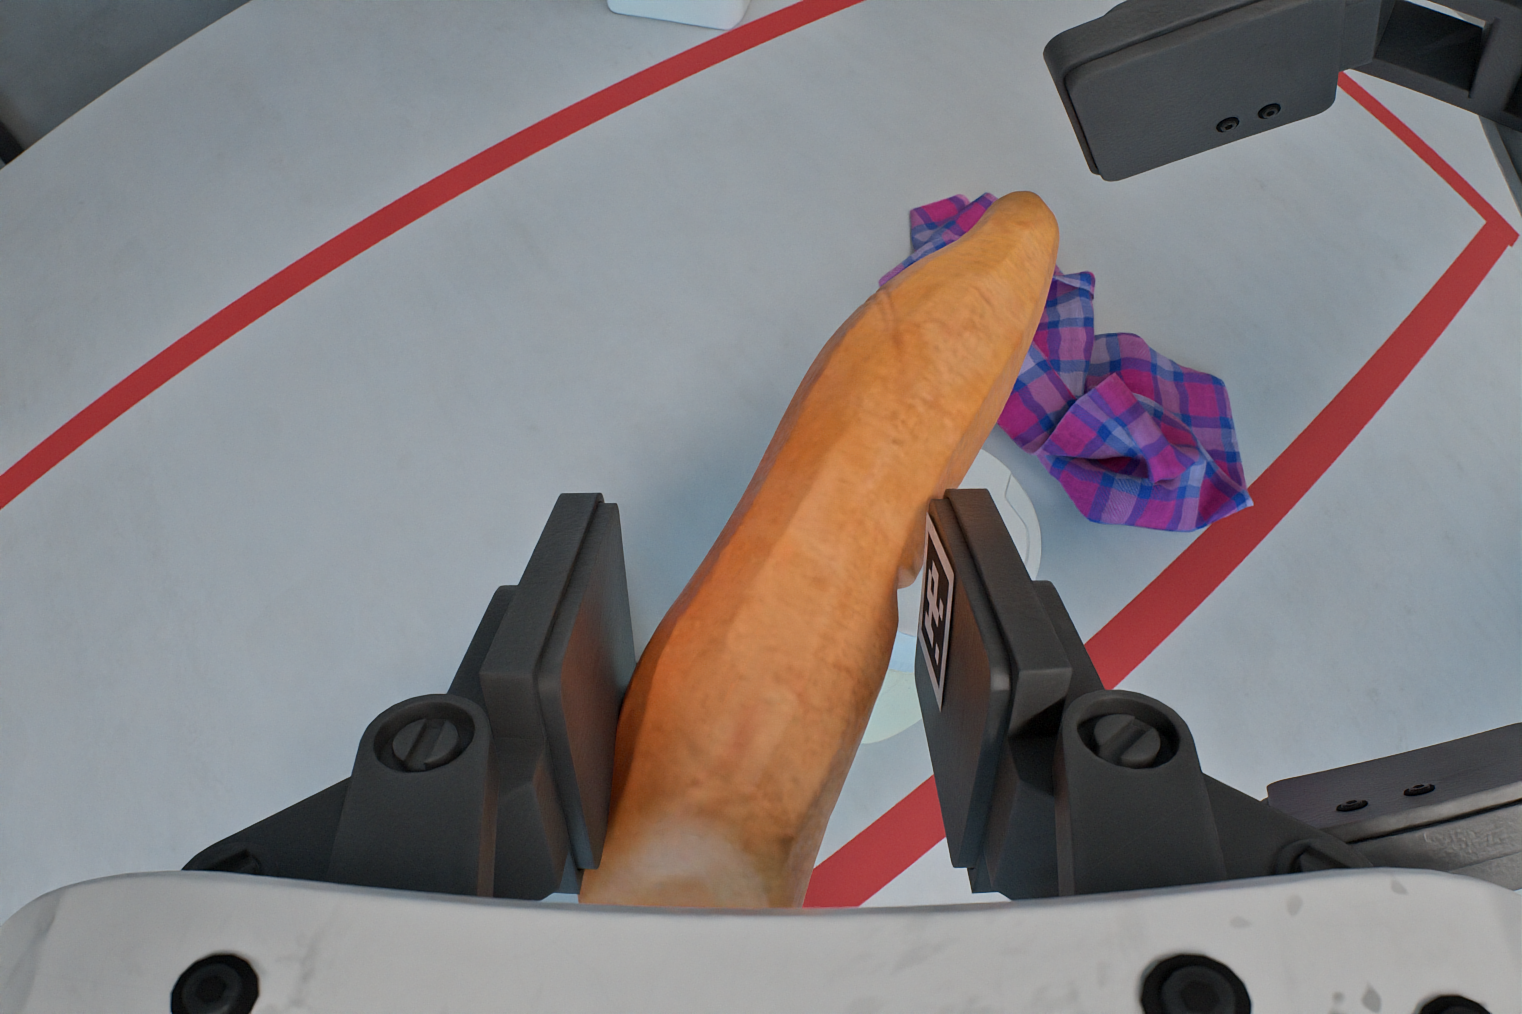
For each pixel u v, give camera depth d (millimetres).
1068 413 368
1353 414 389
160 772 338
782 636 103
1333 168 455
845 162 451
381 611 364
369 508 383
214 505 386
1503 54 74
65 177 484
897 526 112
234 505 385
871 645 108
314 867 66
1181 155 112
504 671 78
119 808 331
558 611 88
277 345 418
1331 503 372
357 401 404
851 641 106
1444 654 341
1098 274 421
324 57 507
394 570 371
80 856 322
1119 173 116
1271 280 421
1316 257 427
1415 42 89
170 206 463
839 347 120
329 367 412
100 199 471
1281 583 358
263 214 454
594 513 107
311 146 473
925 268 123
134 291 439
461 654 357
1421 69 89
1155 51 88
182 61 521
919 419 113
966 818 86
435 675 354
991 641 81
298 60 508
